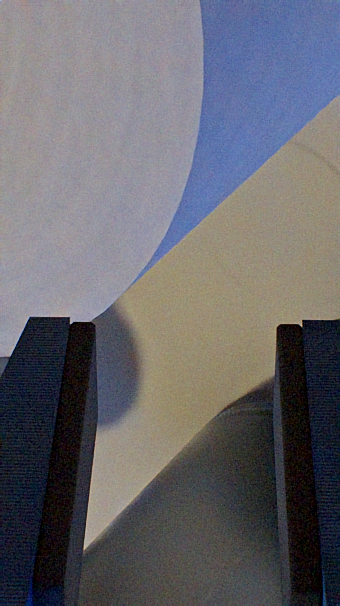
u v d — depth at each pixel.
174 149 0.212
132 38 0.206
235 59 0.211
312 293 0.512
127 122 0.213
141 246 0.223
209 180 0.223
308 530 0.109
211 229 0.519
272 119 0.234
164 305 0.545
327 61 0.245
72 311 0.235
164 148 0.212
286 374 0.125
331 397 0.121
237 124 0.220
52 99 0.218
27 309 0.240
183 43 0.203
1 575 0.104
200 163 0.214
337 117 0.476
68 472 0.114
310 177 0.491
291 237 0.505
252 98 0.221
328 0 0.233
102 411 0.585
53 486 0.113
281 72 0.227
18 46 0.216
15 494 0.111
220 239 0.520
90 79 0.213
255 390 0.544
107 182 0.220
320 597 0.104
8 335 0.244
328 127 0.479
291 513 0.110
